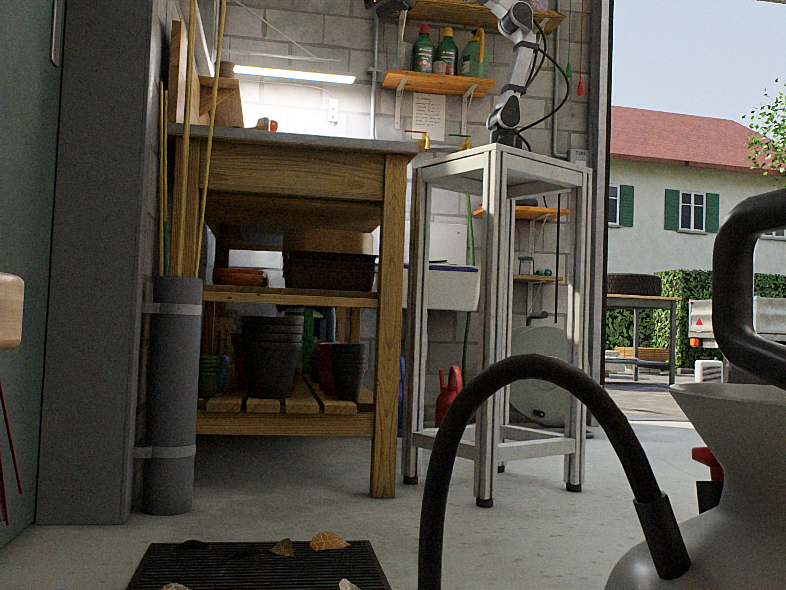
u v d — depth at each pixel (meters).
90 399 1.410
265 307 3.090
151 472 1.494
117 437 1.416
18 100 1.202
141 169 1.443
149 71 1.455
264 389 1.776
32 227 1.301
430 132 3.243
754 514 0.283
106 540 1.308
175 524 1.427
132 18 1.452
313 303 1.725
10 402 1.230
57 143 1.430
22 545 1.261
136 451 1.475
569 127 3.359
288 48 3.152
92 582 1.099
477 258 3.259
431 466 0.299
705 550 0.285
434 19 3.239
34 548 1.248
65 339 1.407
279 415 1.689
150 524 1.420
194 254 1.661
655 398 4.854
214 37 2.925
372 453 1.737
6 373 1.204
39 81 1.302
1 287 0.225
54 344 1.403
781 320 7.066
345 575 1.156
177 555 1.223
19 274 1.245
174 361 1.501
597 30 3.327
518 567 1.245
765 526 0.278
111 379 1.418
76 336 1.410
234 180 1.692
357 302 1.743
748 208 0.333
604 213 3.349
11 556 1.202
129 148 1.441
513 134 1.906
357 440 2.568
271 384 1.776
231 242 2.692
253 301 1.702
